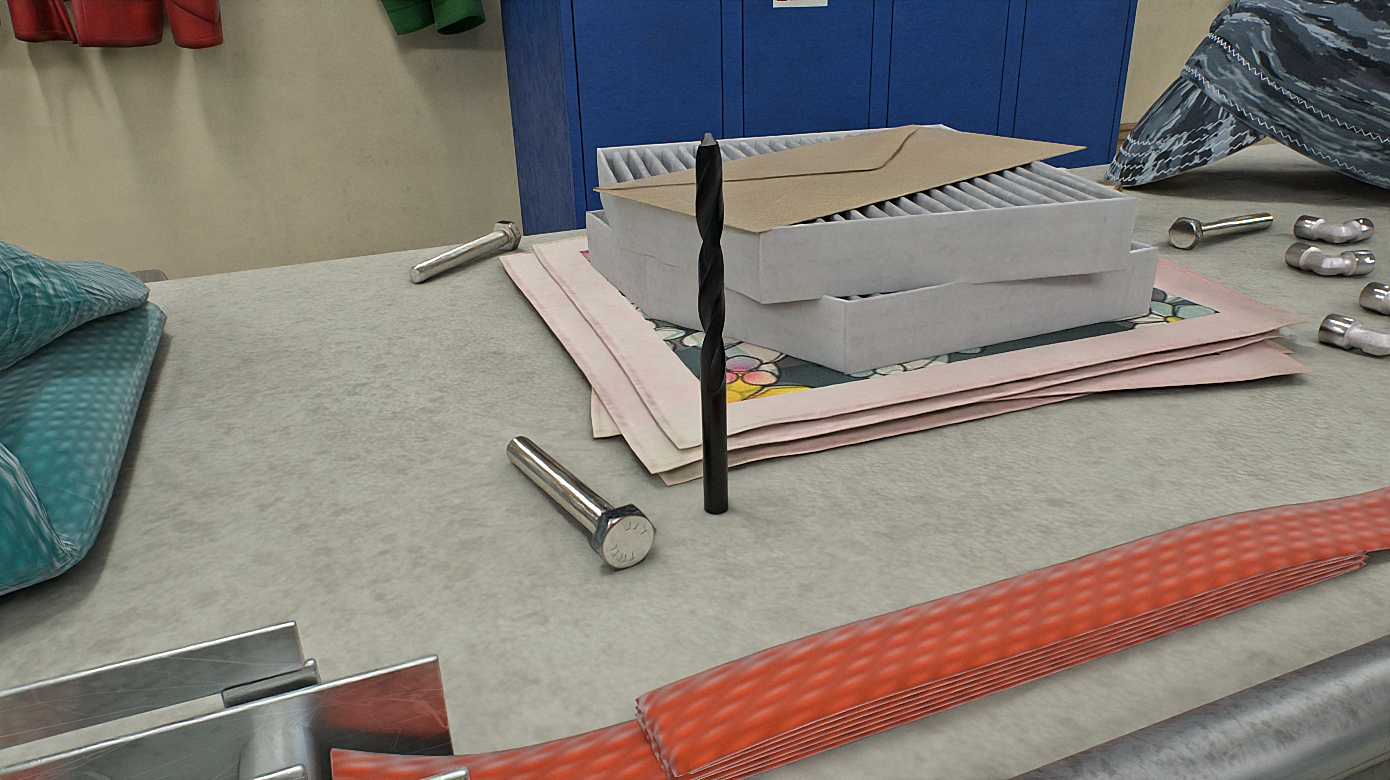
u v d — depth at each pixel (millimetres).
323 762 201
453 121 2078
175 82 1859
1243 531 274
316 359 441
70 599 276
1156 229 608
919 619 241
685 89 1746
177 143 1897
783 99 1825
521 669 244
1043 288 405
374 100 2004
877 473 331
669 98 1741
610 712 229
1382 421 357
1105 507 307
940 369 385
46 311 354
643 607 266
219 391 410
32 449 308
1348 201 662
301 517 314
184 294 535
